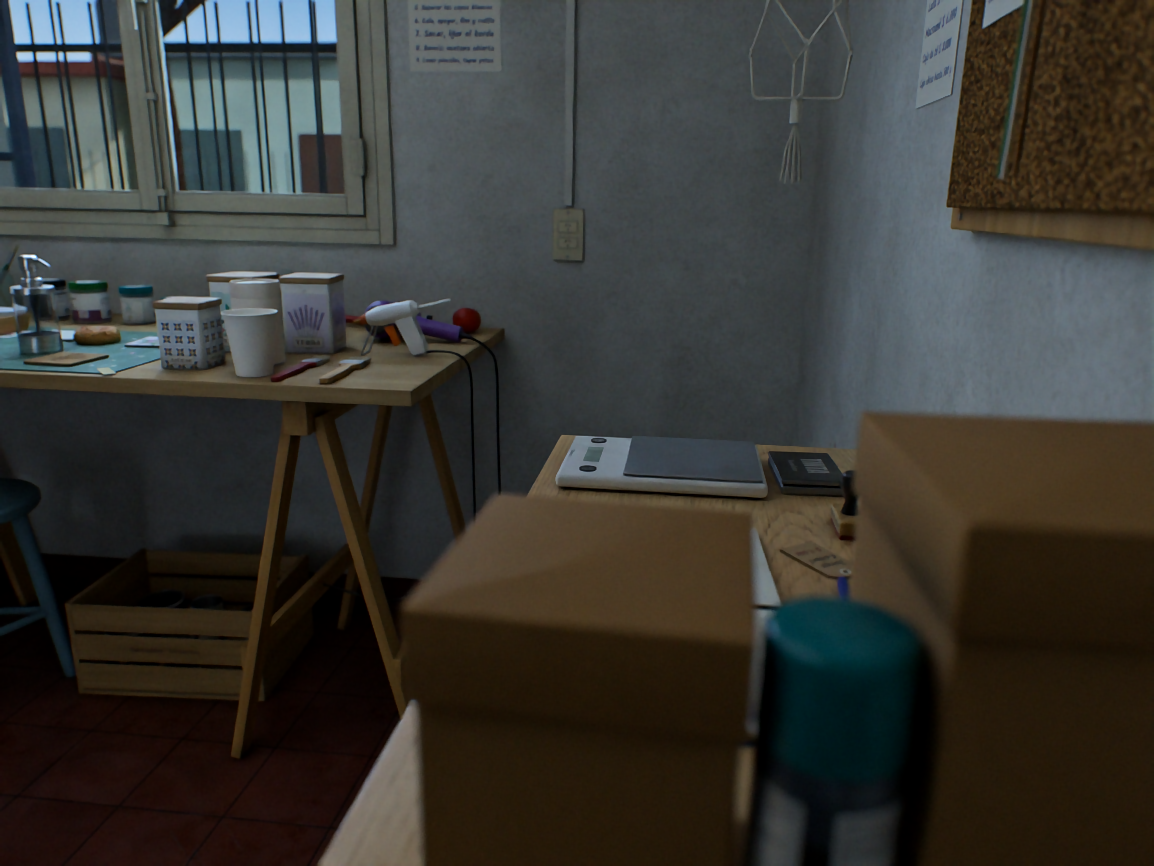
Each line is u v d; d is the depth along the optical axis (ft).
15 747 5.548
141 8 6.304
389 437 7.047
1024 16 1.742
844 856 0.870
